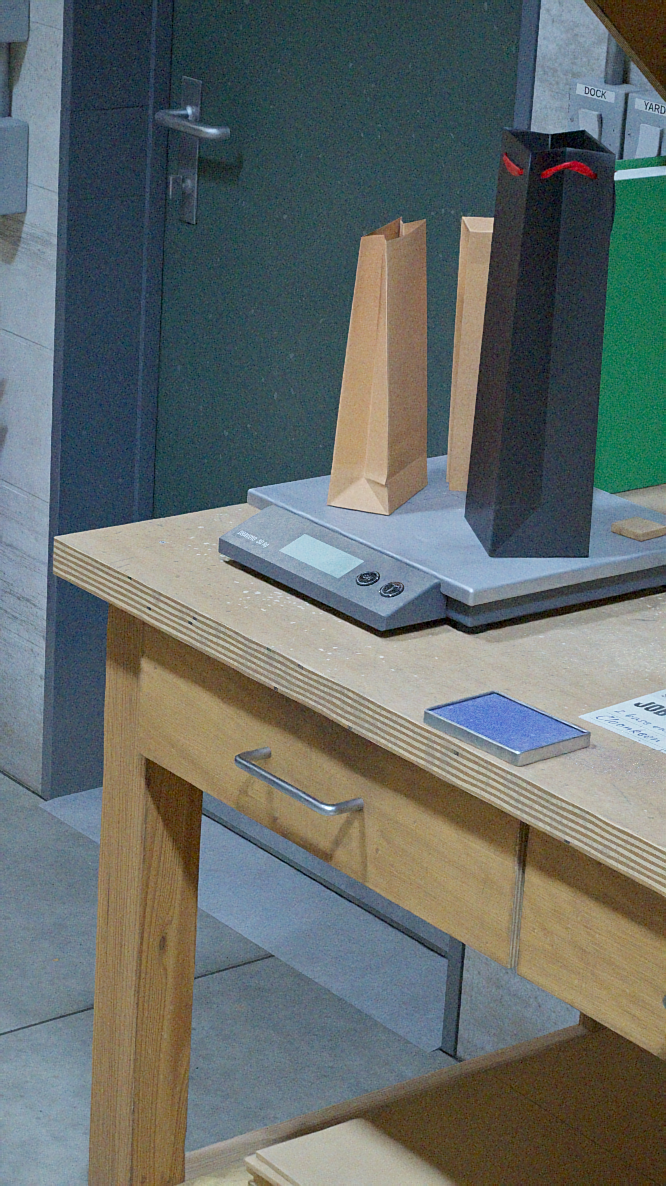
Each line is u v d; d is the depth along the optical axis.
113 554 2.713
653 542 2.678
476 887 2.384
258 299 4.093
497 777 2.300
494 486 2.595
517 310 2.539
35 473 4.323
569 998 2.315
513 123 3.389
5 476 4.390
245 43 4.025
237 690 2.603
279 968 3.961
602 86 3.215
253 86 4.026
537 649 2.543
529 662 2.512
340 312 3.955
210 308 4.185
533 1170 2.829
